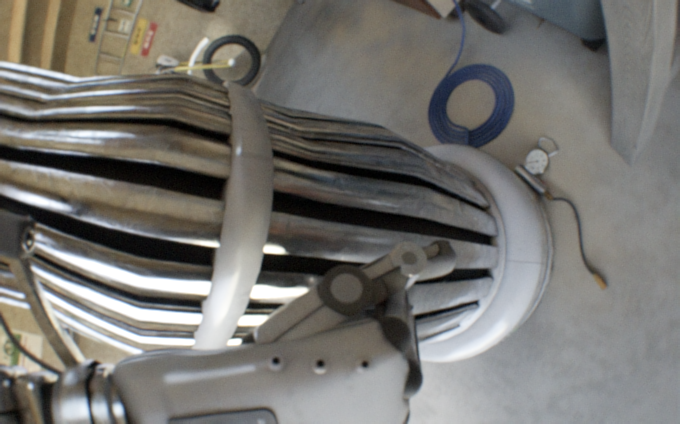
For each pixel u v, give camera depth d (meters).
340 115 1.280
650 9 0.085
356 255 0.208
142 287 0.131
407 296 0.147
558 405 0.370
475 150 0.479
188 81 0.213
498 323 0.370
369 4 1.285
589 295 0.401
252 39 2.694
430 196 0.266
